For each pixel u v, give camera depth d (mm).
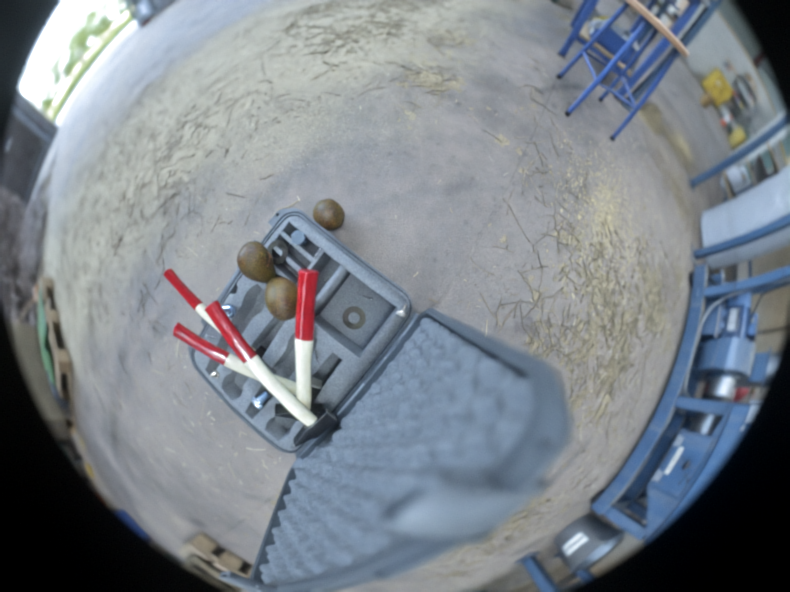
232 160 623
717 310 318
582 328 512
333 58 764
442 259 563
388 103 696
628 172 680
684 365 359
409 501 60
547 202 618
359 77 732
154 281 501
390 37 815
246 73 751
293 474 280
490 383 165
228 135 654
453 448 130
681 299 525
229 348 449
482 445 113
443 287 544
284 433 380
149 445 287
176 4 1524
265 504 309
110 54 1470
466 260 563
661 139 788
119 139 673
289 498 195
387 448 187
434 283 546
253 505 297
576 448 390
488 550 235
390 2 939
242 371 331
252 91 710
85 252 487
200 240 552
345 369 406
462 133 671
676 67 1638
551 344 503
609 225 606
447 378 225
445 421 161
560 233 591
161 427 342
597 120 747
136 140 666
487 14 952
